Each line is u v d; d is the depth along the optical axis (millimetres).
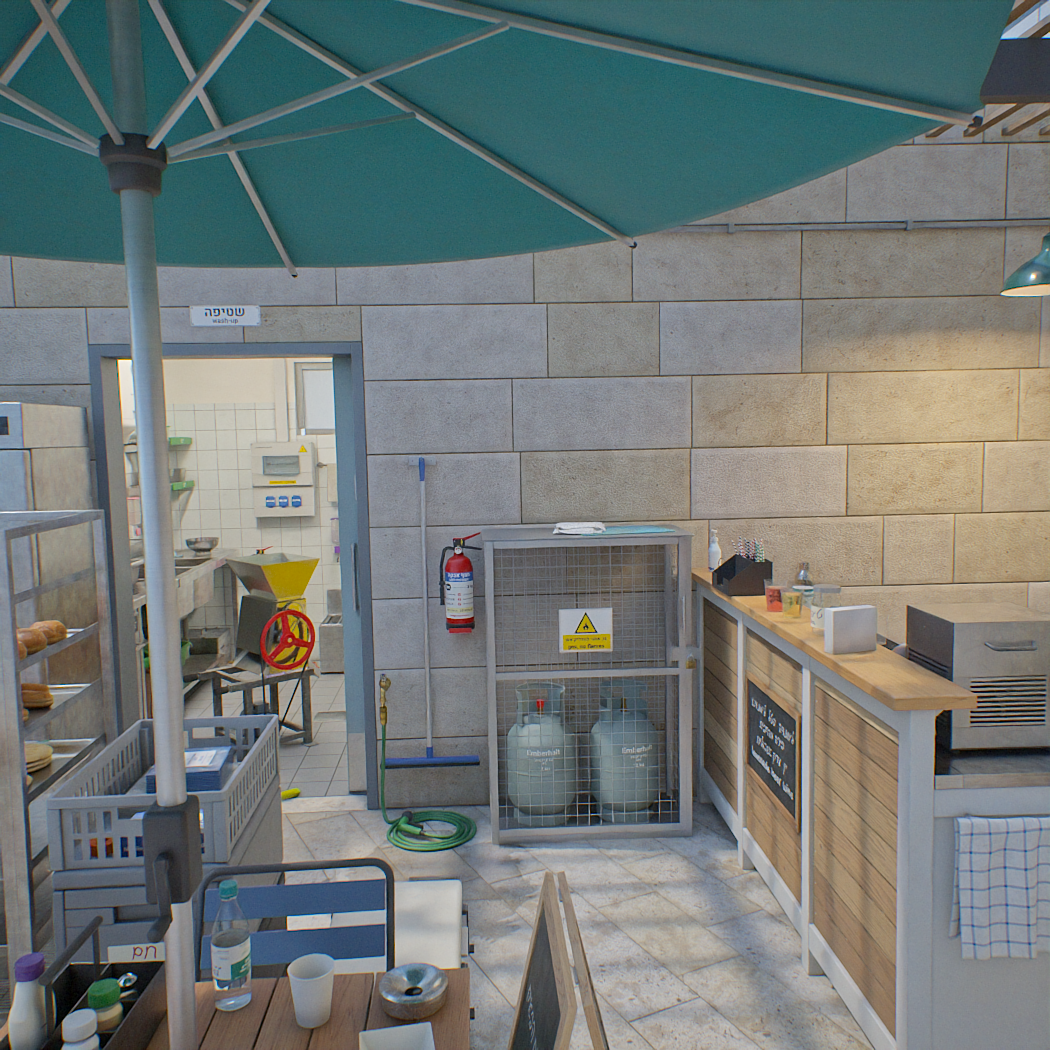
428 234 2035
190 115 1631
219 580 7245
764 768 3430
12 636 2142
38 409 3649
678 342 4259
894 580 4419
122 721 4296
